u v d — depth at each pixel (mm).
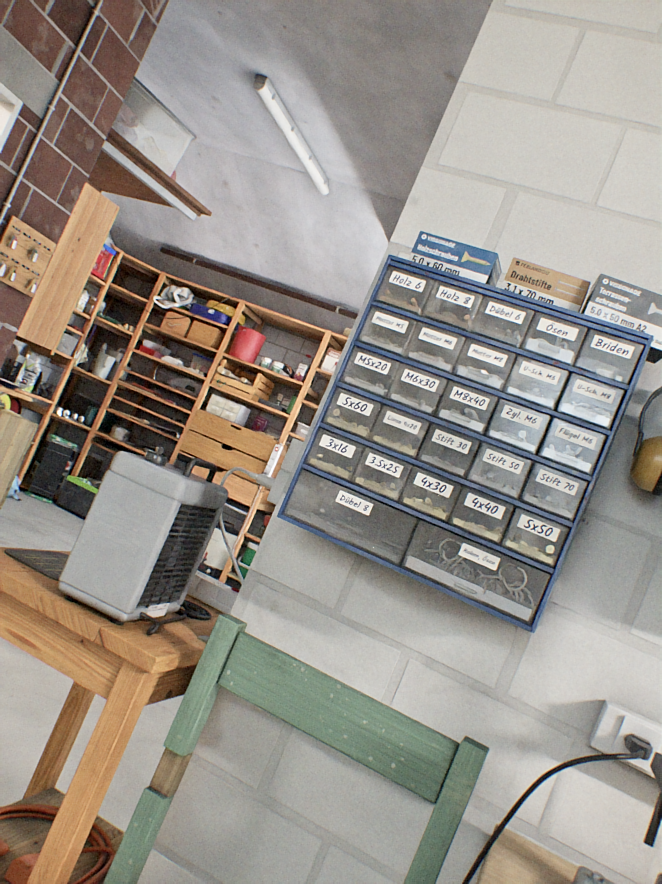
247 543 6861
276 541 1225
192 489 1163
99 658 1112
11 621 1163
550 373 1002
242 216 6203
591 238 1170
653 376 1111
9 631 1161
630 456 1100
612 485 1100
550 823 1045
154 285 7605
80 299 6612
